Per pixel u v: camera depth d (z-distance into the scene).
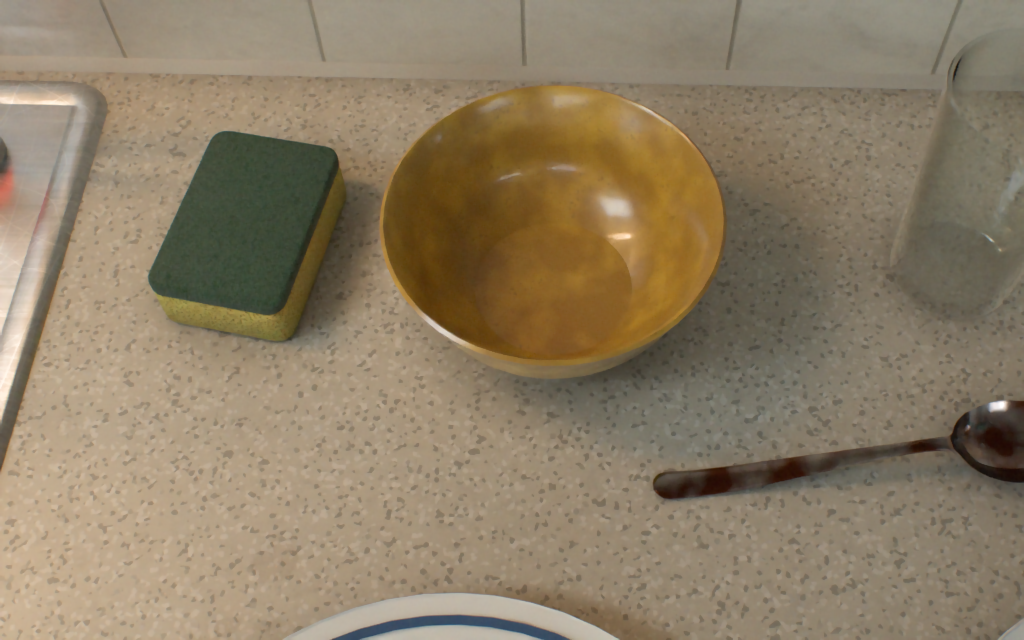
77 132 0.627
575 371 0.499
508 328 0.558
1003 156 0.615
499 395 0.547
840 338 0.560
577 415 0.541
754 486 0.518
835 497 0.519
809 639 0.487
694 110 0.634
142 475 0.529
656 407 0.543
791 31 0.615
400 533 0.513
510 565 0.505
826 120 0.629
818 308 0.569
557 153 0.578
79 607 0.499
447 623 0.473
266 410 0.545
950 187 0.605
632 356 0.511
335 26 0.625
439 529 0.514
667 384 0.549
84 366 0.558
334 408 0.545
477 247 0.576
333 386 0.551
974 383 0.547
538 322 0.559
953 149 0.618
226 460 0.532
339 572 0.505
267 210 0.564
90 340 0.566
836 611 0.493
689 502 0.519
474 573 0.504
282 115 0.636
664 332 0.489
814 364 0.553
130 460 0.533
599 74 0.644
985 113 0.630
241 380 0.553
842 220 0.596
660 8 0.605
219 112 0.638
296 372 0.555
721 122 0.629
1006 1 0.592
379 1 0.608
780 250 0.587
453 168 0.562
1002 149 0.617
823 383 0.548
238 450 0.535
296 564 0.507
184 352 0.562
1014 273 0.578
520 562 0.506
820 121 0.629
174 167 0.619
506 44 0.631
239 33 0.632
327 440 0.537
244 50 0.642
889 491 0.520
